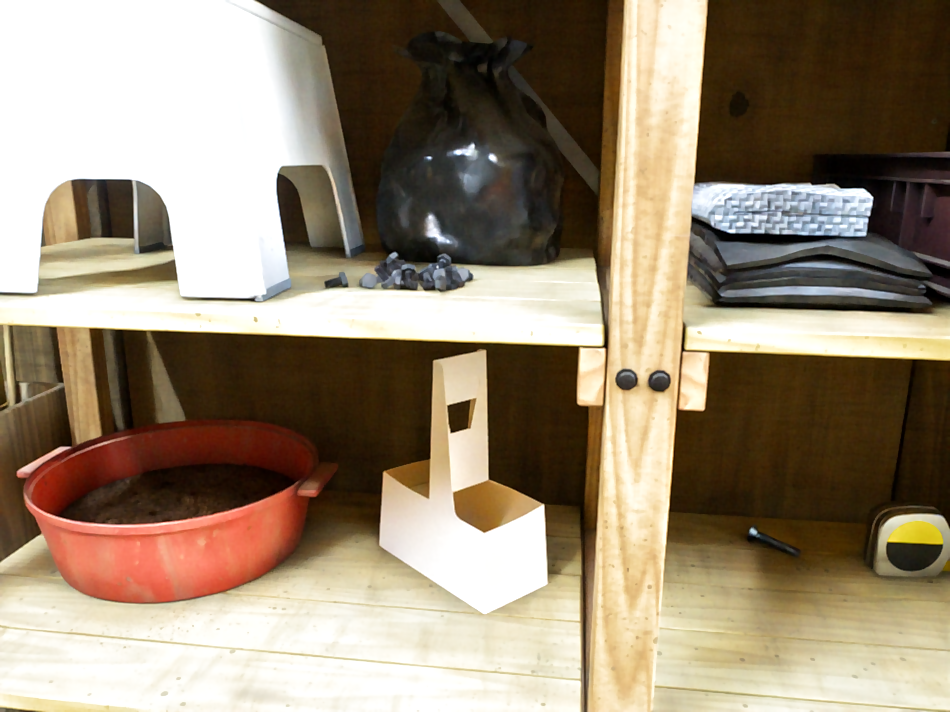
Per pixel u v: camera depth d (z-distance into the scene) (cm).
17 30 63.5
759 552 100.5
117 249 99.3
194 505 101.5
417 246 88.3
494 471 122.1
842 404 112.4
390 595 90.0
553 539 103.6
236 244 63.8
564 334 57.4
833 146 103.9
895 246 65.8
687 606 88.2
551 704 72.2
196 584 87.9
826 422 113.4
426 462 103.7
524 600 89.2
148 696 72.8
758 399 113.8
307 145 80.8
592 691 64.3
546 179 86.4
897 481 114.1
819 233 65.8
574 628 84.0
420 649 80.2
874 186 81.9
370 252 98.3
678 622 85.1
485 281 76.0
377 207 90.6
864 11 99.4
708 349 56.3
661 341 56.2
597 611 62.4
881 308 62.7
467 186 83.7
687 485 118.6
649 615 61.9
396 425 122.3
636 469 58.9
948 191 66.5
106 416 118.5
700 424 115.9
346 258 92.2
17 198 65.1
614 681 63.8
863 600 89.6
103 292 68.5
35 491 94.5
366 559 98.2
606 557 61.1
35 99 64.0
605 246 100.7
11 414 107.4
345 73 109.7
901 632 83.5
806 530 106.5
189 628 83.3
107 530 82.5
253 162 65.6
